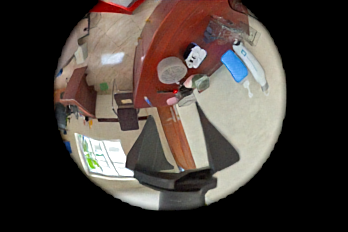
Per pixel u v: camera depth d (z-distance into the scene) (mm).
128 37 623
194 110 491
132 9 168
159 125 1357
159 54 170
